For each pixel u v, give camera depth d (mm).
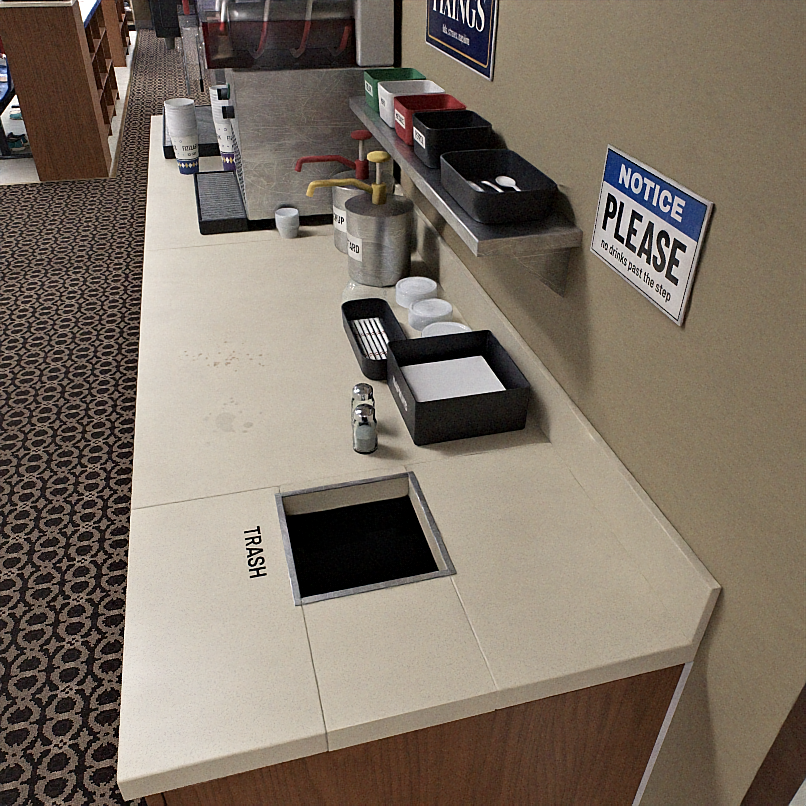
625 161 923
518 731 915
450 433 1225
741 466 796
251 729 807
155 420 1272
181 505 1098
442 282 1709
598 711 941
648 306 927
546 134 1134
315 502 1137
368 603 952
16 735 1721
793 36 648
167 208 2114
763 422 753
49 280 3706
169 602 949
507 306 1385
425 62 1662
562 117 1077
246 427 1260
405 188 1977
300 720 817
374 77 1670
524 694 871
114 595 2065
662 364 915
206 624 921
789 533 738
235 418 1281
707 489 860
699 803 971
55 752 1688
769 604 782
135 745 790
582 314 1100
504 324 1370
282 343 1495
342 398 1337
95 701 1796
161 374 1393
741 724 859
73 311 3440
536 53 1129
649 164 883
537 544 1044
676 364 886
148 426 1258
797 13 641
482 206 1061
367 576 1404
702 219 794
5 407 2800
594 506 1111
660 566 952
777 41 667
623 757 1033
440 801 963
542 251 1097
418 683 857
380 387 1368
